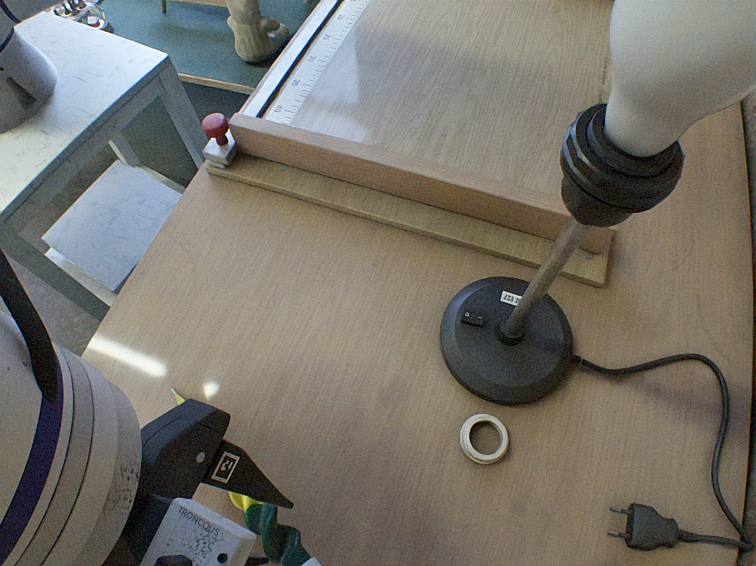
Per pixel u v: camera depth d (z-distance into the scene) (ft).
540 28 1.964
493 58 1.871
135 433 0.544
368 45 1.920
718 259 1.485
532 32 1.950
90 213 3.571
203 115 3.879
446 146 1.660
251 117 1.544
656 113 0.496
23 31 2.653
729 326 1.380
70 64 2.436
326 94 1.791
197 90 3.603
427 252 1.516
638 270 1.472
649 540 1.090
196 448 0.743
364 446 1.255
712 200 1.592
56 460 0.407
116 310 1.448
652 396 1.294
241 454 0.873
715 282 1.448
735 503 1.154
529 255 1.458
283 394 1.322
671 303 1.419
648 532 1.098
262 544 1.153
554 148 1.649
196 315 1.435
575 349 1.362
